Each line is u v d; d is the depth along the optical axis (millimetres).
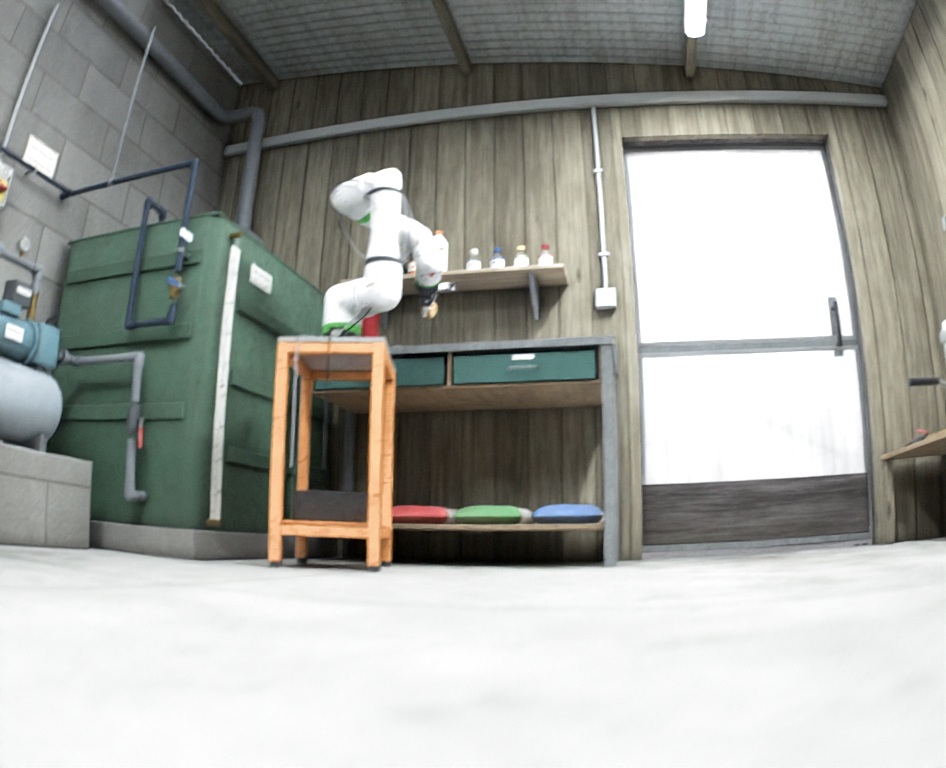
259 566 2114
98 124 2802
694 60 3302
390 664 600
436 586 1598
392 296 2375
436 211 3582
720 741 333
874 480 2895
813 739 310
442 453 3314
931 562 1395
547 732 379
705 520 3119
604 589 1472
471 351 2809
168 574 1464
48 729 284
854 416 3060
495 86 3677
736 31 3110
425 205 3603
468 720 410
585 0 3082
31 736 266
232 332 2549
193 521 2245
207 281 2415
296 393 3060
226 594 1145
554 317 3337
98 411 2386
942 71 2395
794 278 3256
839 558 2042
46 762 238
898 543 2671
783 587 1239
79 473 2101
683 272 3383
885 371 2944
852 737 300
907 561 1538
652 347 3341
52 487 1962
